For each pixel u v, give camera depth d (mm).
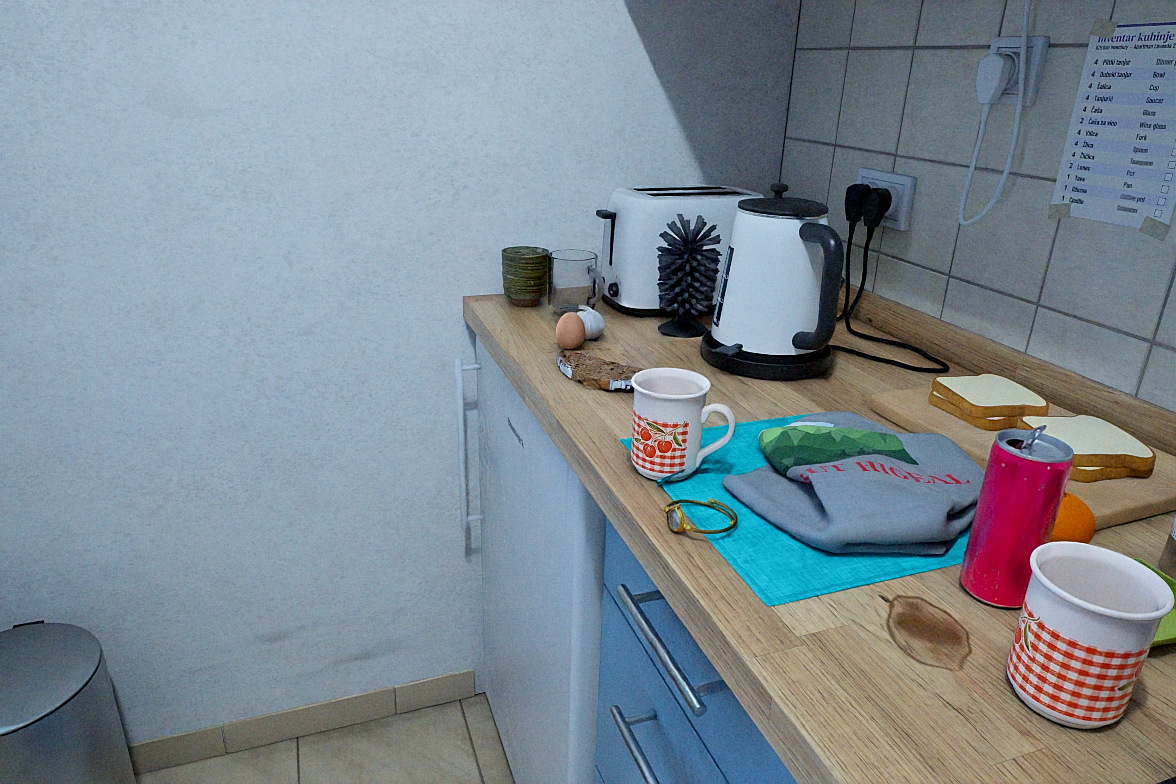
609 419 920
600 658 988
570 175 1371
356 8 1168
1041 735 495
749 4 1367
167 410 1287
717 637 587
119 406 1260
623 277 1283
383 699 1638
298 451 1388
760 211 1008
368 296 1330
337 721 1619
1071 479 775
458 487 1523
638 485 777
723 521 717
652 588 802
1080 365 961
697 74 1382
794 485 756
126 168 1144
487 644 1581
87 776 1211
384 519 1494
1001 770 469
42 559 1307
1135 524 734
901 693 526
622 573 881
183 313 1241
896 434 827
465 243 1352
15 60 1055
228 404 1317
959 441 848
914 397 960
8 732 1105
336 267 1295
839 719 503
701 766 734
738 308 1053
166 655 1446
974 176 1081
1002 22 1017
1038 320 1010
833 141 1352
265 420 1348
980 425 878
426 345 1396
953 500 683
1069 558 524
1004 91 1010
